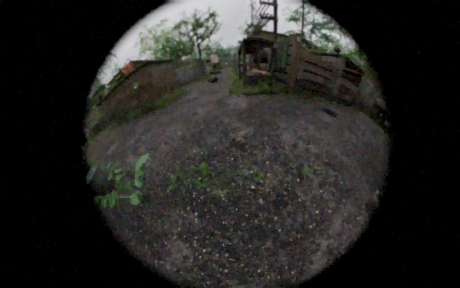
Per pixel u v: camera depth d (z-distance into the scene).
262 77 1.093
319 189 0.290
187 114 0.822
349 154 0.382
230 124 0.646
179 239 0.189
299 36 0.526
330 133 0.543
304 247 0.147
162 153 0.480
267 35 2.442
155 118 0.871
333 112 0.834
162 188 0.328
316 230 0.179
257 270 0.119
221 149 0.490
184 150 0.492
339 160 0.367
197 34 2.870
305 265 0.091
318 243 0.138
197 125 0.662
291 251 0.149
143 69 0.682
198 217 0.260
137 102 1.018
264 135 0.552
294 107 0.845
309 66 0.814
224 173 0.392
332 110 0.889
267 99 0.986
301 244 0.158
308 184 0.319
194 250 0.168
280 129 0.588
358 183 0.234
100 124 1.042
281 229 0.217
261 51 1.525
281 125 0.619
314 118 0.698
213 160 0.442
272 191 0.324
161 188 0.327
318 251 0.114
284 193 0.312
